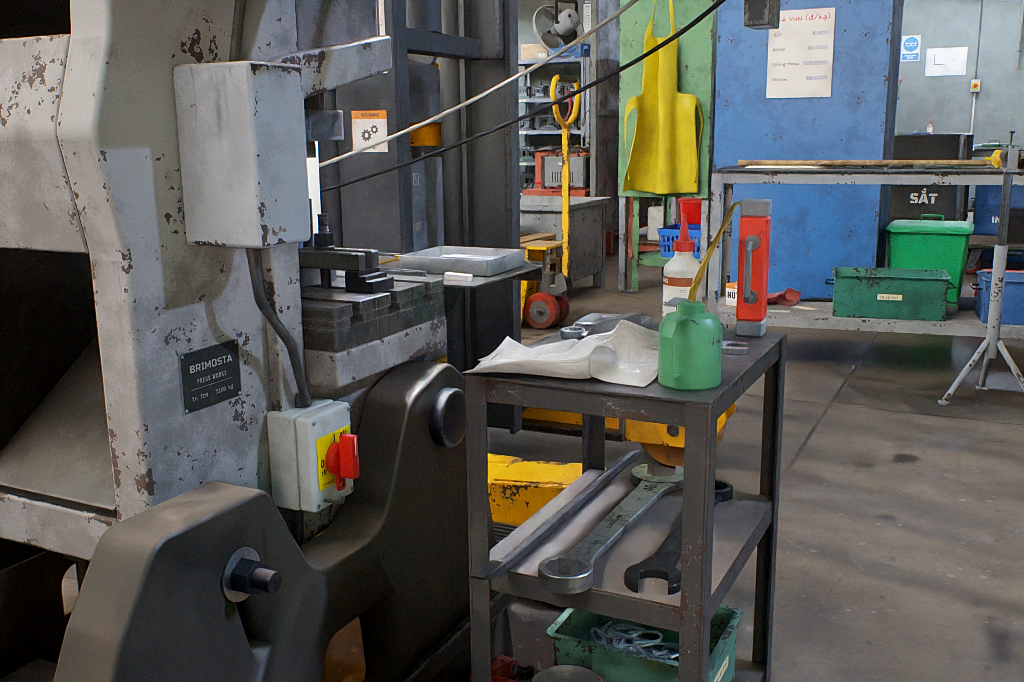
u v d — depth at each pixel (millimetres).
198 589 1056
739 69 4818
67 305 1358
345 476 1293
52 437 1275
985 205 7001
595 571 1290
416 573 1464
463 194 2852
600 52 6924
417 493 1447
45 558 1462
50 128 1041
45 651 1476
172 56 1094
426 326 1497
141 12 1051
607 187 7264
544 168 7337
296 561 1204
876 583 2165
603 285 6142
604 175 7190
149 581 992
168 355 1127
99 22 1020
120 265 1068
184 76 1086
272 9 1232
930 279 3840
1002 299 3465
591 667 1465
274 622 1176
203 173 1101
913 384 3790
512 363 1216
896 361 4154
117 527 1035
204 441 1190
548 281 4883
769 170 3924
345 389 1440
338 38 1355
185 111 1095
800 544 2370
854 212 4709
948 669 1823
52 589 1477
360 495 1405
